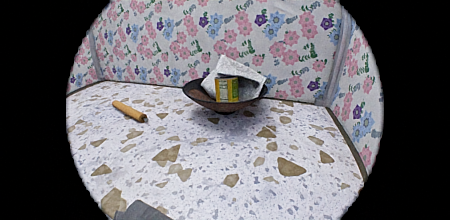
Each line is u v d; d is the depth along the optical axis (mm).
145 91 677
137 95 630
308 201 208
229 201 216
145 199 212
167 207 204
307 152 309
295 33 463
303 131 381
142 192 223
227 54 577
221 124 415
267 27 484
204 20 541
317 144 331
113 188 223
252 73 522
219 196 223
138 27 648
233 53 568
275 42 499
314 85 521
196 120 435
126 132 377
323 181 239
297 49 485
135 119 440
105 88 744
